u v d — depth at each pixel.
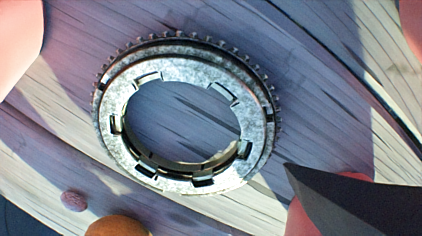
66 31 0.137
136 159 0.164
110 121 0.150
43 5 0.124
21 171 0.224
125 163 0.165
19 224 0.875
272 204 0.201
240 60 0.128
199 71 0.125
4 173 0.233
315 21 0.121
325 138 0.161
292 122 0.157
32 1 0.111
